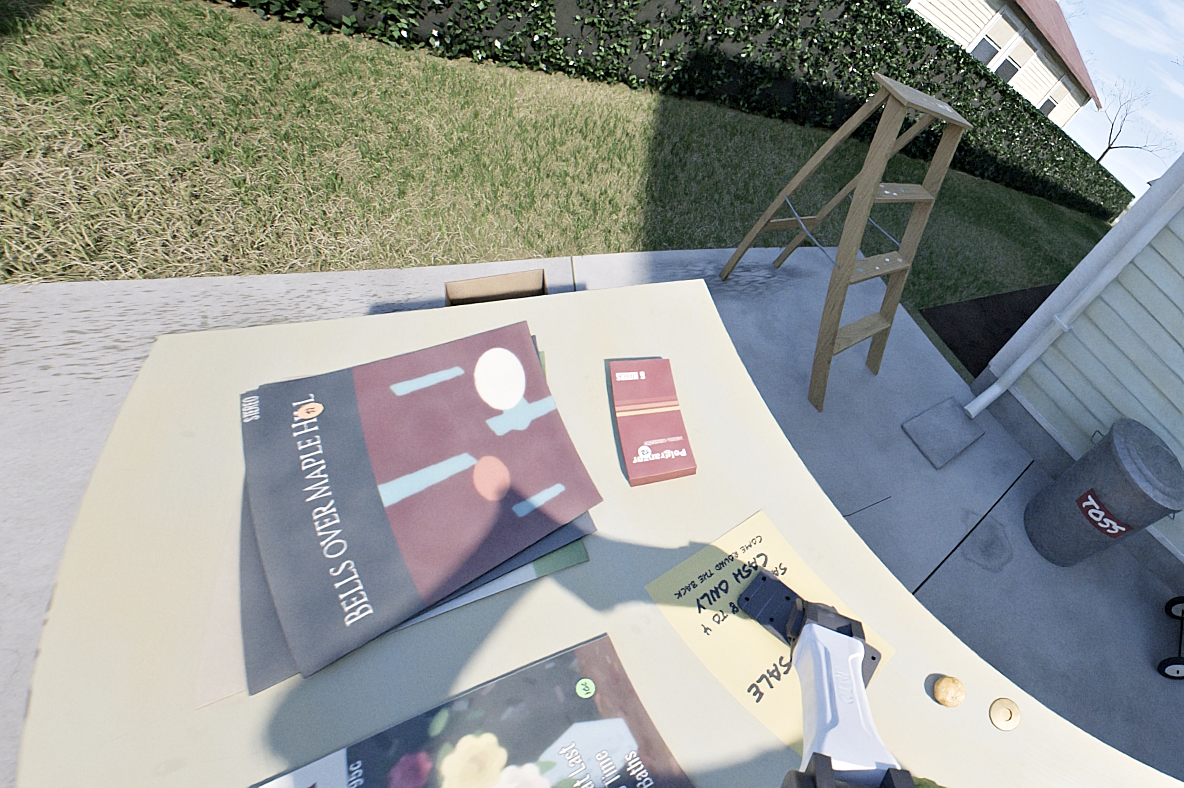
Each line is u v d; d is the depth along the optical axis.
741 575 0.331
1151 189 1.798
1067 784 0.337
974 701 0.403
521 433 0.167
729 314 1.312
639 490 0.287
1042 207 7.658
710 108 1.984
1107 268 1.821
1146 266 1.856
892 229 2.874
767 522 0.415
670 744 0.111
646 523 0.269
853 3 2.368
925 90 3.766
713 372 0.500
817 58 2.560
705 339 0.522
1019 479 1.937
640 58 1.318
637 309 0.429
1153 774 0.405
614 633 0.149
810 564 0.419
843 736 0.139
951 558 1.316
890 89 1.007
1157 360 1.893
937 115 1.191
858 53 2.839
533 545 0.124
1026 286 4.005
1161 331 1.873
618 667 0.127
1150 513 1.445
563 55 0.818
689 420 0.415
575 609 0.128
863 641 0.286
